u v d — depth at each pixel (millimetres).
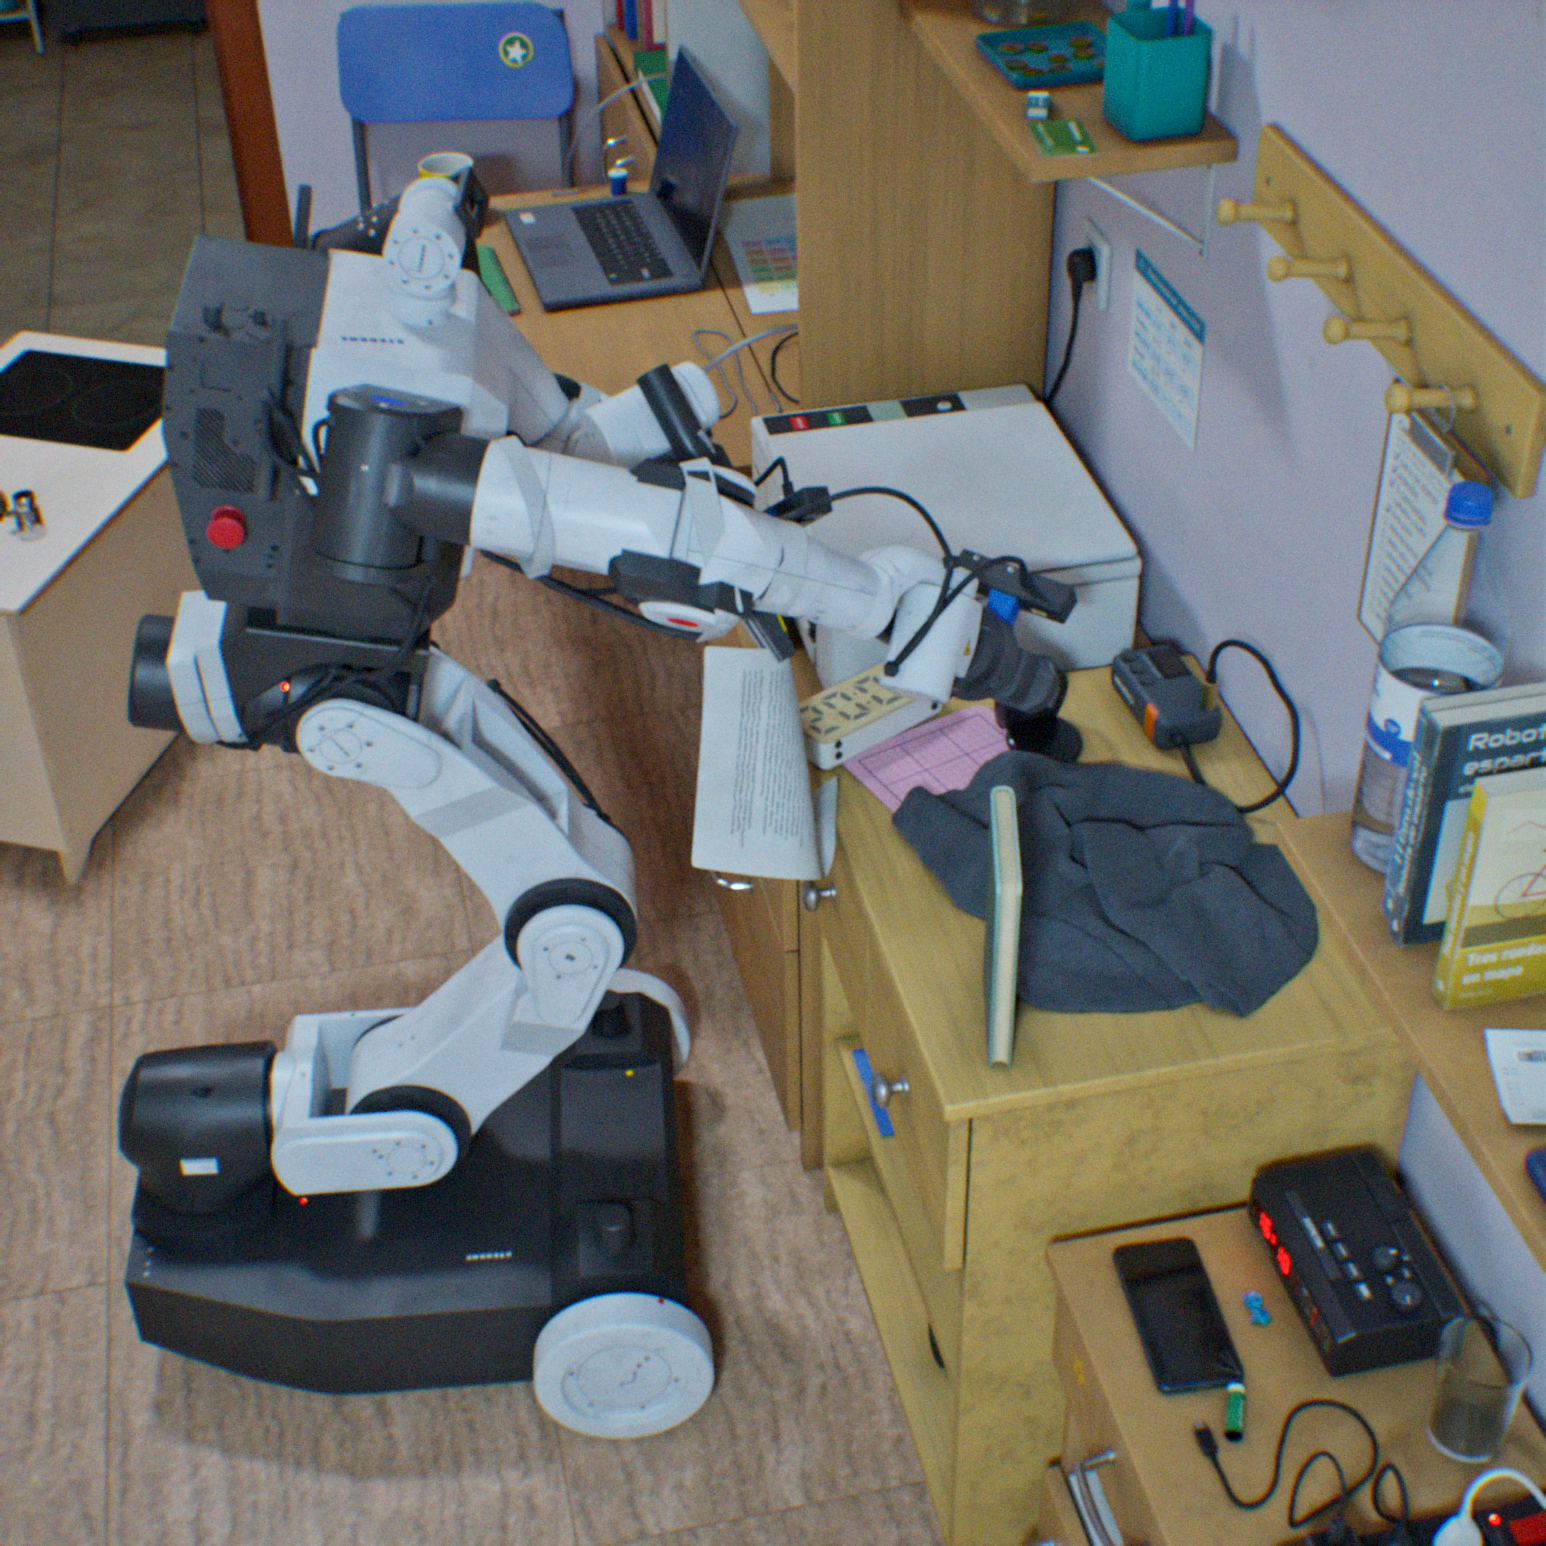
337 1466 2619
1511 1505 1809
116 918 3379
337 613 2167
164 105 5886
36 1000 3243
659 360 3122
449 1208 2697
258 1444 2644
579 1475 2603
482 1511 2568
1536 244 1722
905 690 2105
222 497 2087
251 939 3337
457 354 2055
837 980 2670
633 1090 2813
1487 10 1742
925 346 2848
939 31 2482
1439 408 1877
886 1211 2789
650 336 3179
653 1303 2551
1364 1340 1929
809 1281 2818
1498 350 1778
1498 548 1847
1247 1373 1963
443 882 3430
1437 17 1819
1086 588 2520
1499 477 1796
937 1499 2467
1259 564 2344
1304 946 2138
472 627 3967
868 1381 2698
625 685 3822
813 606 1999
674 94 3415
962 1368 2227
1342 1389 1948
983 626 2155
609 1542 2534
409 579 1952
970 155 2712
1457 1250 2118
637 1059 2847
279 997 3238
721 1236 2877
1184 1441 1910
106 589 3375
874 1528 2541
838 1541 2529
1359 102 1973
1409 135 1893
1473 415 1822
